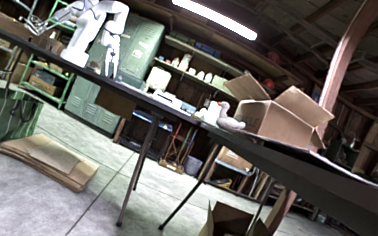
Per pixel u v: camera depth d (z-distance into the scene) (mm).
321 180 194
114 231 997
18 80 2992
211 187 2923
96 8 1118
